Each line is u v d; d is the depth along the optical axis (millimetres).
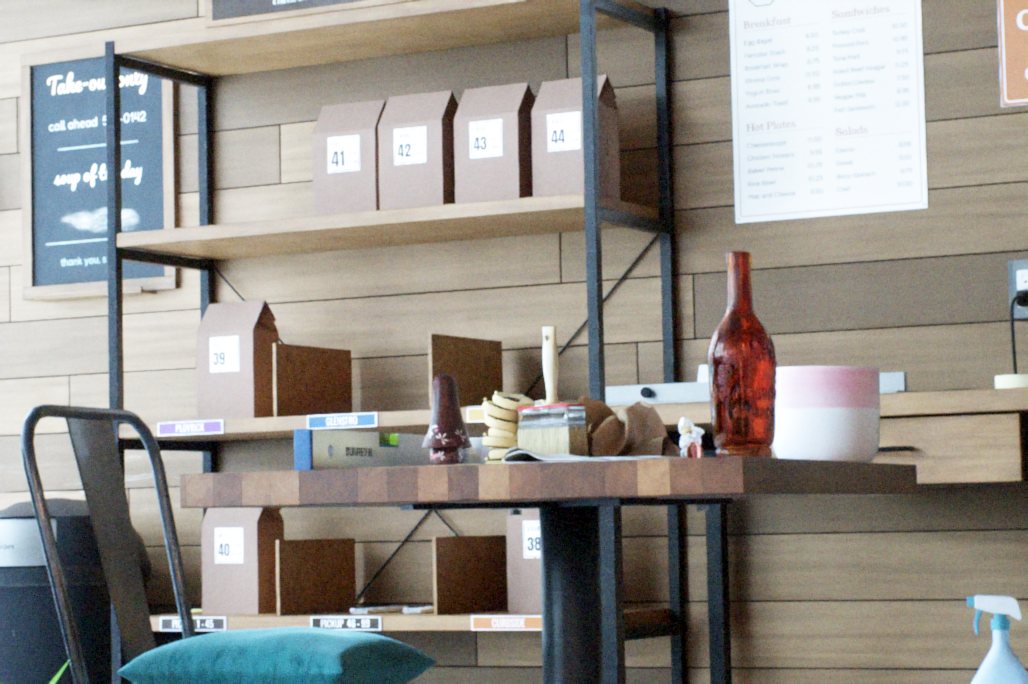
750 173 5466
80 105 6288
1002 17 5228
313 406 5715
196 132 6135
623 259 5596
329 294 5939
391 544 5828
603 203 5300
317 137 5698
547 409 3259
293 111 6011
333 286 5935
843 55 5383
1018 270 5140
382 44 5752
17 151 6383
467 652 5723
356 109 5707
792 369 3332
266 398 5766
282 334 5993
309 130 5988
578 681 3207
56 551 3460
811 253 5395
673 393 4954
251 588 5705
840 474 3125
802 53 5426
